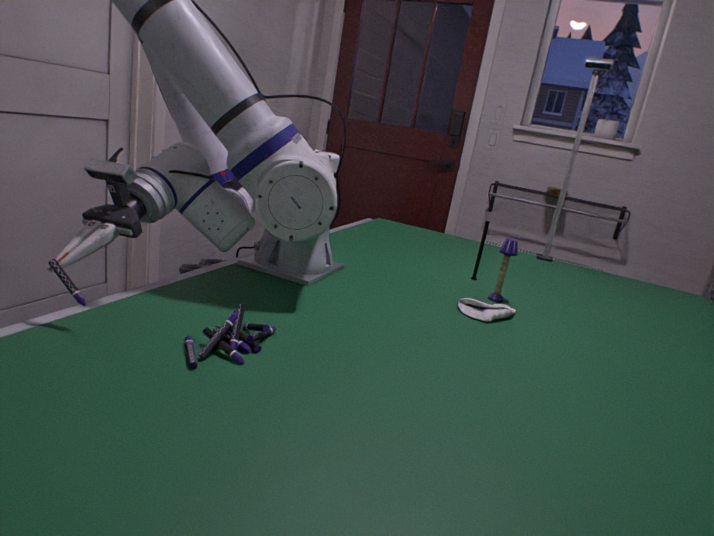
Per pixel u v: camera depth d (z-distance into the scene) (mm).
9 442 472
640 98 2463
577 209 2594
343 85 3002
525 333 1014
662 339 1121
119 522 407
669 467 617
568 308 1241
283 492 474
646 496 552
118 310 805
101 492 434
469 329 985
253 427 566
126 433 518
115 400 570
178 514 426
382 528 450
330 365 744
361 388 692
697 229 2376
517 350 919
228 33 2231
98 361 645
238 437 544
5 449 462
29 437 485
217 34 2168
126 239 2147
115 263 2125
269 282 1064
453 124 2751
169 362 674
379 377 732
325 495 479
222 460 503
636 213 2478
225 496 456
